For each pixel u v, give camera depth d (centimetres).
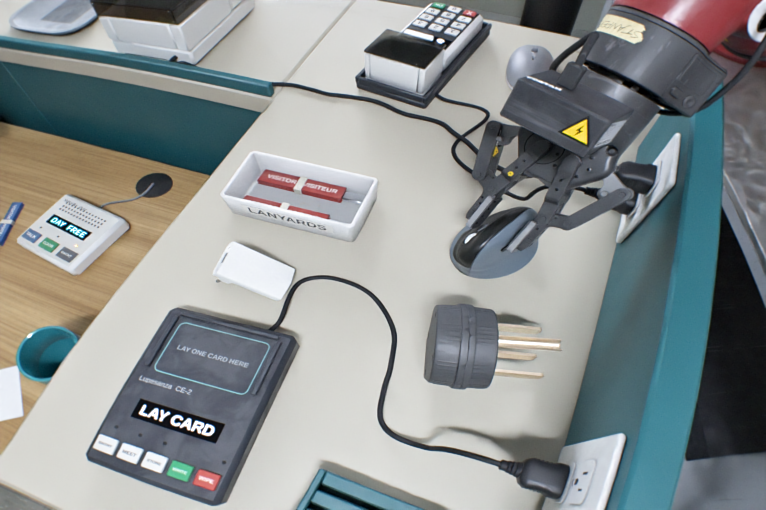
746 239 75.0
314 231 52.1
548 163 41.1
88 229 76.3
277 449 41.3
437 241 52.0
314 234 52.8
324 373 44.7
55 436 41.8
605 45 35.2
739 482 100.4
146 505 38.8
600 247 51.2
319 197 54.6
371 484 39.7
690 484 100.8
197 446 39.1
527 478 34.2
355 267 50.5
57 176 86.1
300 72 66.8
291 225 52.4
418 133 60.4
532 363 44.8
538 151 40.6
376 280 49.7
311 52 69.6
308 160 58.4
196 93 68.5
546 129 32.7
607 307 45.1
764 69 93.9
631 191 39.2
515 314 47.4
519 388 43.7
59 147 89.9
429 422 42.3
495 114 61.8
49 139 91.2
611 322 42.2
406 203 54.8
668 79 34.5
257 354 43.2
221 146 81.2
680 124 43.8
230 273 45.3
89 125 90.0
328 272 50.3
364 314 47.7
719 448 95.6
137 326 47.5
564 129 31.9
